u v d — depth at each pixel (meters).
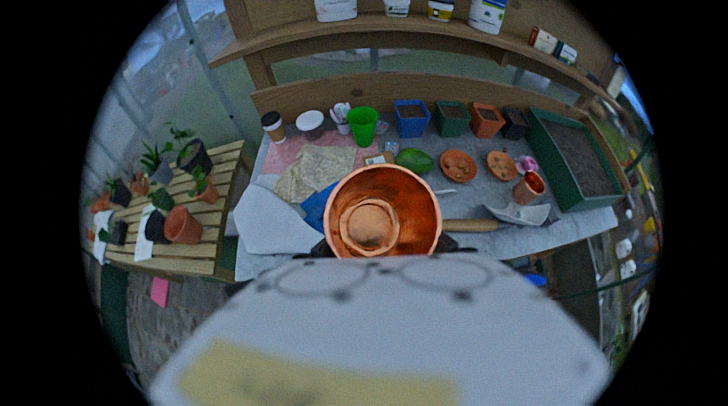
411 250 0.167
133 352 0.749
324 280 0.059
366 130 0.515
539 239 0.459
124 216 0.629
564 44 0.252
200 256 0.536
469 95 0.586
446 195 0.521
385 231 0.215
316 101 0.590
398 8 0.276
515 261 0.929
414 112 0.555
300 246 0.436
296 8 0.312
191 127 2.124
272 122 0.521
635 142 2.567
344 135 0.618
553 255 1.253
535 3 0.219
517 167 0.554
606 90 0.308
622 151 2.043
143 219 0.600
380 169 0.141
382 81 0.545
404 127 0.557
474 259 0.073
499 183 0.538
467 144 0.602
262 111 0.584
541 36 0.265
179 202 0.631
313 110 0.622
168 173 0.660
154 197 0.514
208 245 0.552
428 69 2.430
